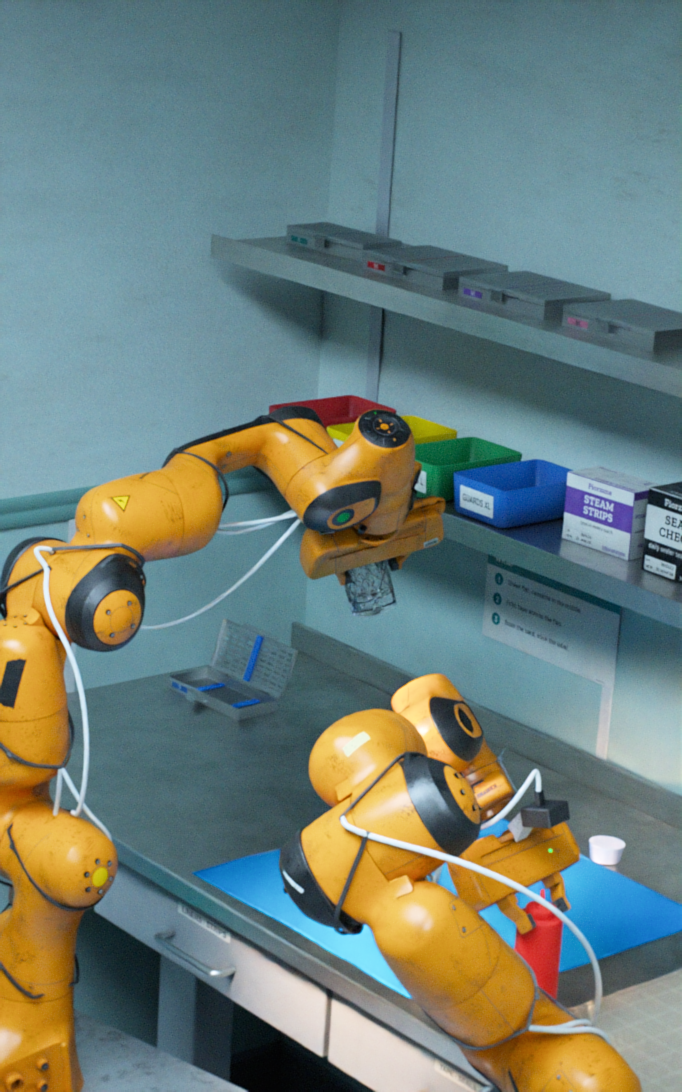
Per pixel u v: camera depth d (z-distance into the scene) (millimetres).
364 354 4384
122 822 3742
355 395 4416
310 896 2687
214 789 3882
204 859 3634
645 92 3808
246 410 4404
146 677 4332
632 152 3844
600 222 3914
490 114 4069
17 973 3297
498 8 4024
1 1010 3317
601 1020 3232
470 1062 2826
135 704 4207
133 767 3946
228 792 3874
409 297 3806
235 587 3460
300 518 3428
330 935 3422
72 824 3238
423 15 4159
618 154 3867
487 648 4238
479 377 4169
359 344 4390
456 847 2670
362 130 4312
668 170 3793
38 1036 3316
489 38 4048
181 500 3249
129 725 4115
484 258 4123
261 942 3438
